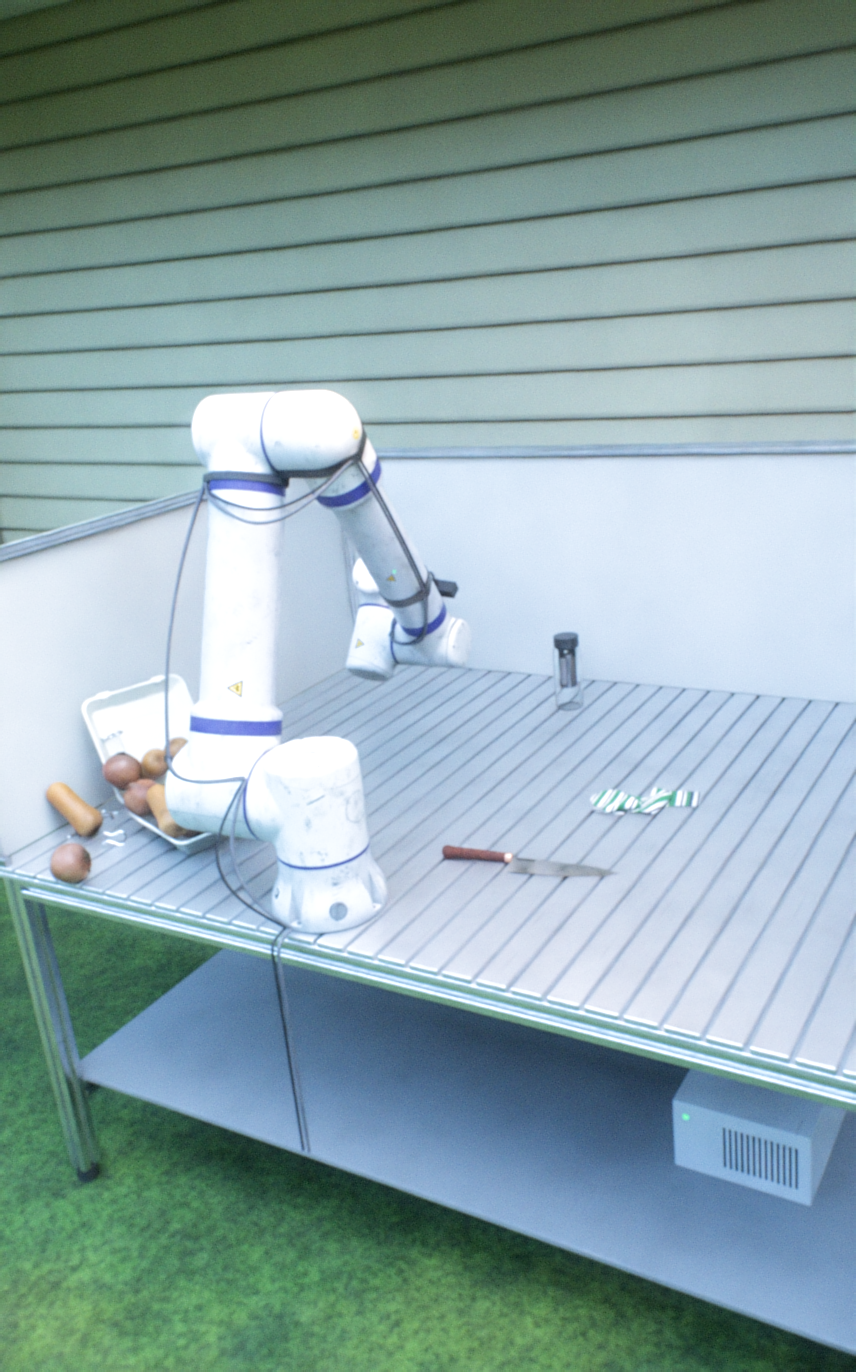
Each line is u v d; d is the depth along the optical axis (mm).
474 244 2941
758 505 2669
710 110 2558
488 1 2736
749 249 2615
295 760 1948
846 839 2119
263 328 3354
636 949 1848
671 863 2094
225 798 1995
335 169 3072
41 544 2352
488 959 1862
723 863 2082
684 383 2781
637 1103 2287
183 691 2570
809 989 1713
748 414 2732
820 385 2623
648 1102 2287
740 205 2592
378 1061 2480
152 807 2324
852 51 2395
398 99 2921
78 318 3721
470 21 2768
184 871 2241
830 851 2083
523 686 3032
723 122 2549
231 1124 2341
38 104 3520
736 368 2711
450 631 2358
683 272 2700
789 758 2465
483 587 3100
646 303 2760
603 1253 1959
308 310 3260
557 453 2847
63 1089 2508
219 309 3422
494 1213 2060
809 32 2415
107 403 3775
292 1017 2656
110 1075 2526
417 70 2878
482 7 2746
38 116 3531
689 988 1740
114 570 2548
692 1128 2082
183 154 3300
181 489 3727
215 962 2903
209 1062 2533
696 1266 1919
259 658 2025
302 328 3284
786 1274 1890
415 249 3031
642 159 2668
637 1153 2163
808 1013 1663
